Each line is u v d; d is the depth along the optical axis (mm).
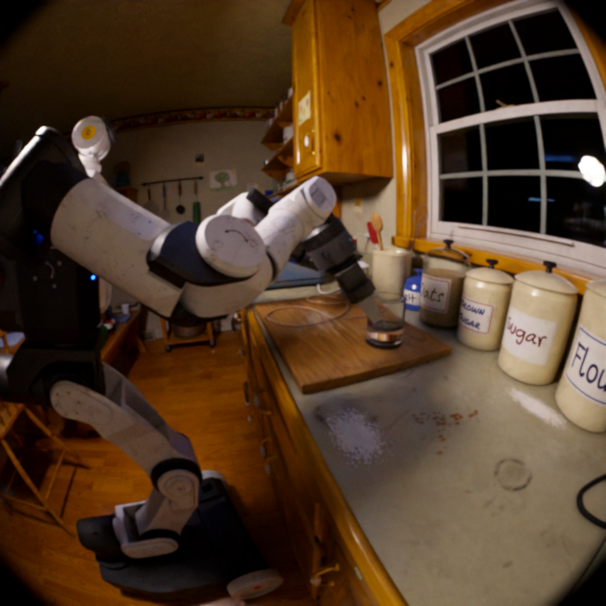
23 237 197
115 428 461
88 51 797
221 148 2508
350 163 981
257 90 2055
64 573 374
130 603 404
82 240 211
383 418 380
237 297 310
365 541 196
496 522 176
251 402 1429
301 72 1004
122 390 535
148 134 2226
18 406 714
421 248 901
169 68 1395
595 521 90
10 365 322
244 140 2549
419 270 814
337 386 467
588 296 273
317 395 446
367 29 805
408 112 855
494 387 415
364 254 1348
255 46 1310
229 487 1134
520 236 615
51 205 190
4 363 335
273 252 342
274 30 1133
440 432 335
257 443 1449
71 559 476
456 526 190
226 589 585
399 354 528
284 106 1612
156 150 2309
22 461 879
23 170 168
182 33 1001
